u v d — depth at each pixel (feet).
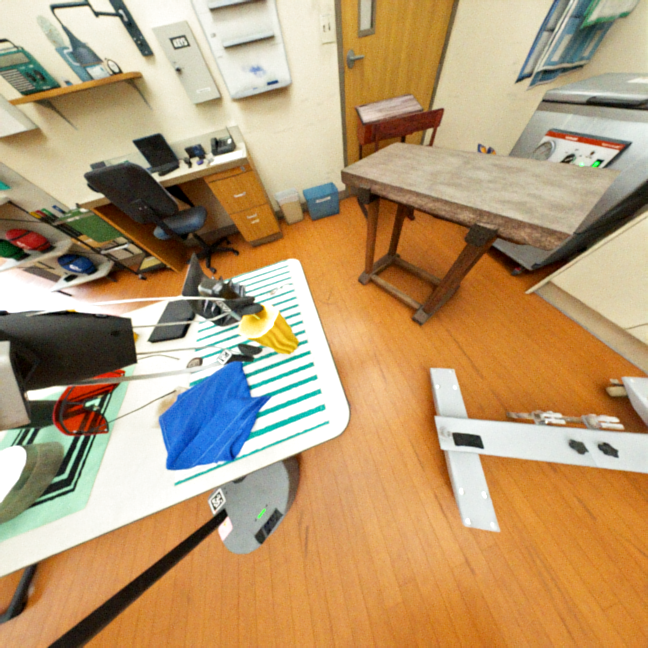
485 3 3.981
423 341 3.536
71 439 1.053
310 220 6.761
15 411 0.258
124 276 6.367
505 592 1.892
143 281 6.030
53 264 5.860
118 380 0.494
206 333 1.359
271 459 0.869
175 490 0.854
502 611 1.835
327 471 2.638
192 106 4.261
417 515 2.278
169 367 1.239
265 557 2.257
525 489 2.275
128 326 0.471
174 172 4.178
